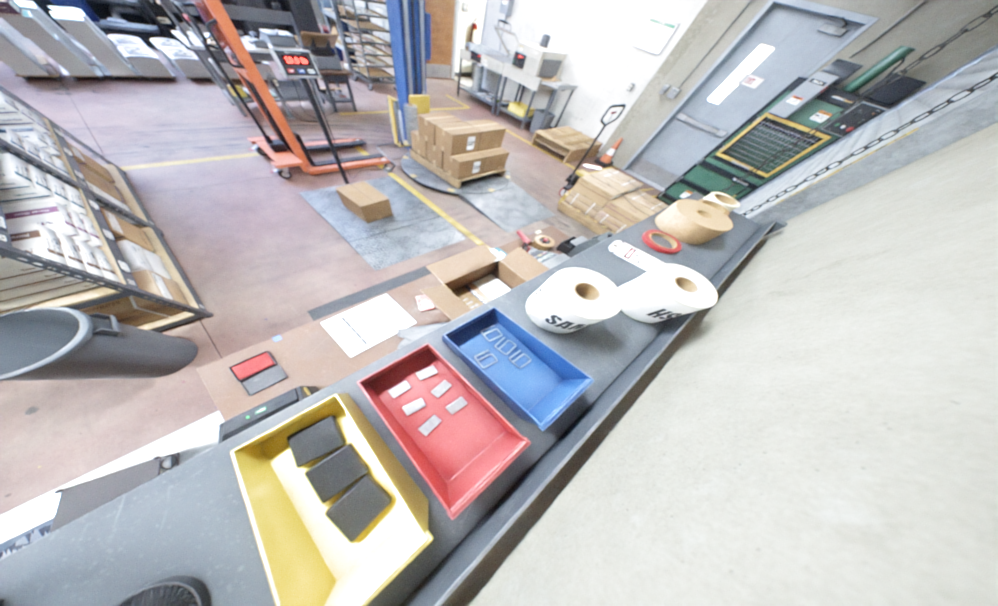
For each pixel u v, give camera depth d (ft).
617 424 1.183
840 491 0.508
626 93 11.749
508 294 1.459
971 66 4.831
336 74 10.517
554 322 1.224
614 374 1.272
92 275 3.412
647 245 2.031
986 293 0.705
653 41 10.090
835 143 7.004
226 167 8.152
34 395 4.051
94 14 10.972
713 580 0.498
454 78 18.508
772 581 0.451
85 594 0.628
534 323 1.370
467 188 9.588
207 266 5.949
